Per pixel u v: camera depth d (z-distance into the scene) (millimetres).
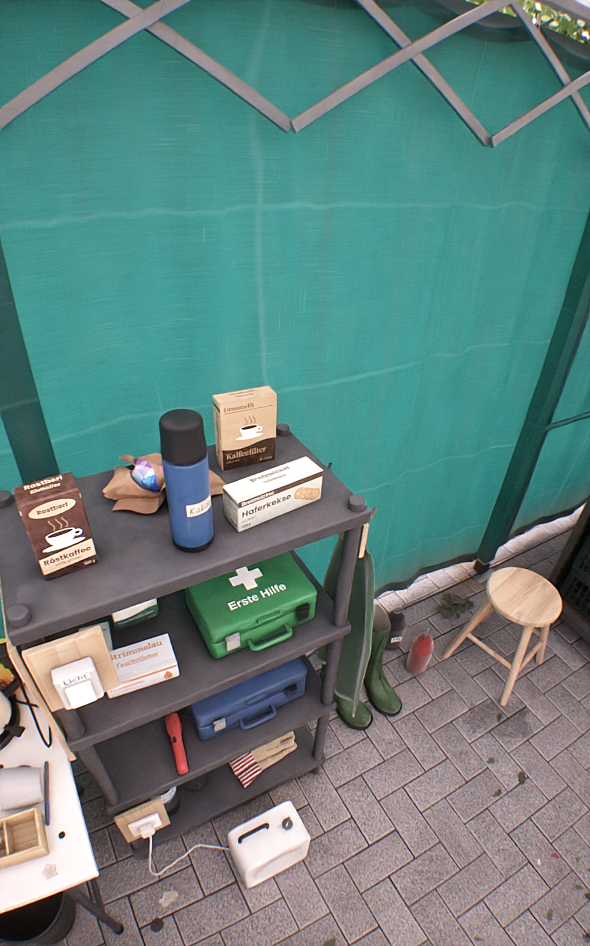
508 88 1230
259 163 1066
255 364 1341
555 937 1325
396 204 1281
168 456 792
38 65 788
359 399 1588
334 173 1145
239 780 1639
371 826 1632
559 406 2260
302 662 1448
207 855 1542
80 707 1050
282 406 1454
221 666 1150
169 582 861
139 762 1316
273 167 1080
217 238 1117
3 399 1075
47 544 806
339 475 1738
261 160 1063
